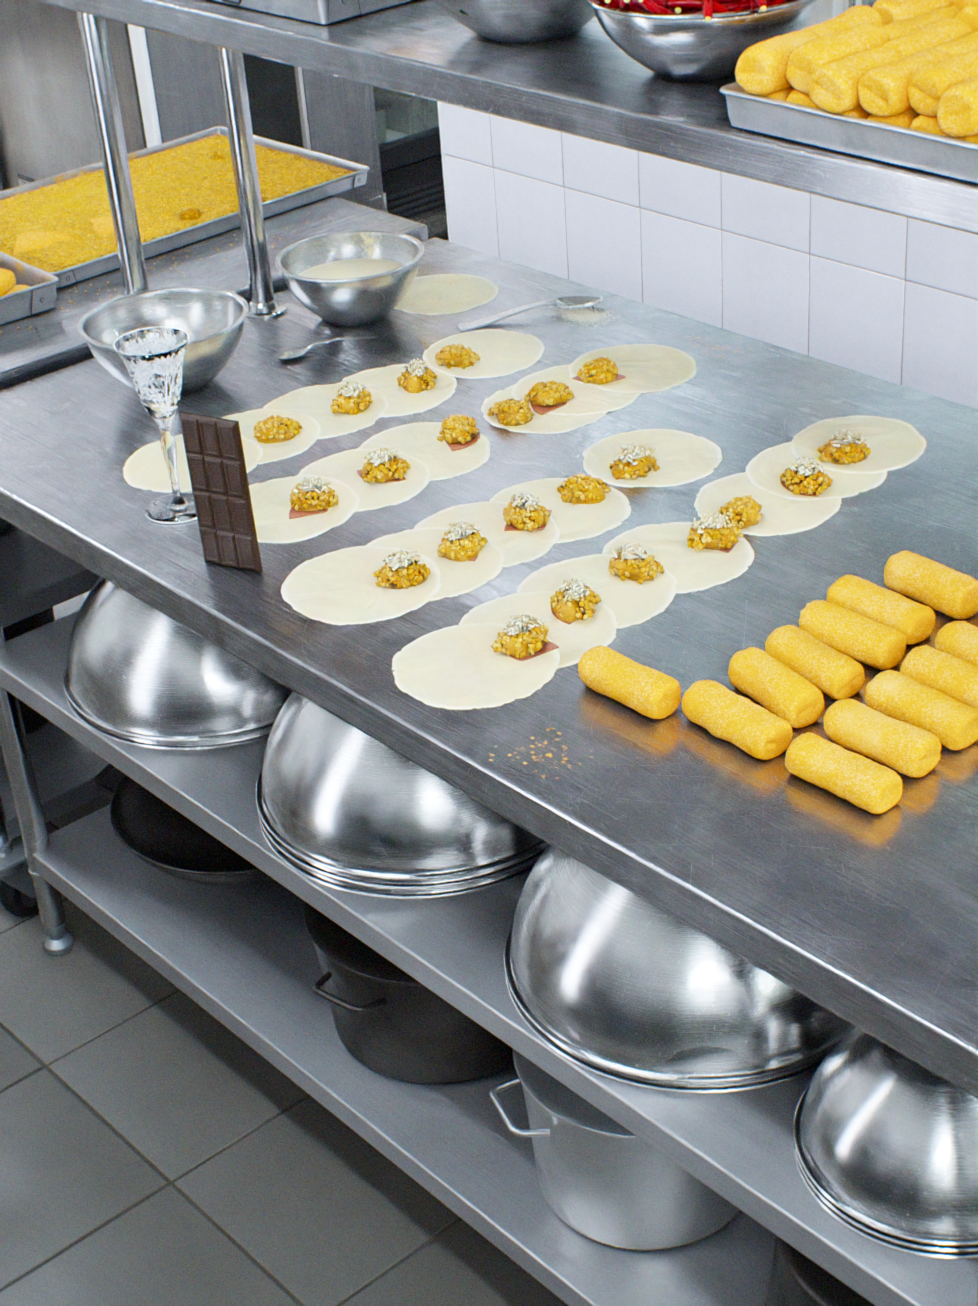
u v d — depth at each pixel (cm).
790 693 176.4
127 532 220.2
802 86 163.7
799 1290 187.5
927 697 174.3
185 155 329.6
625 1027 185.7
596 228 375.8
